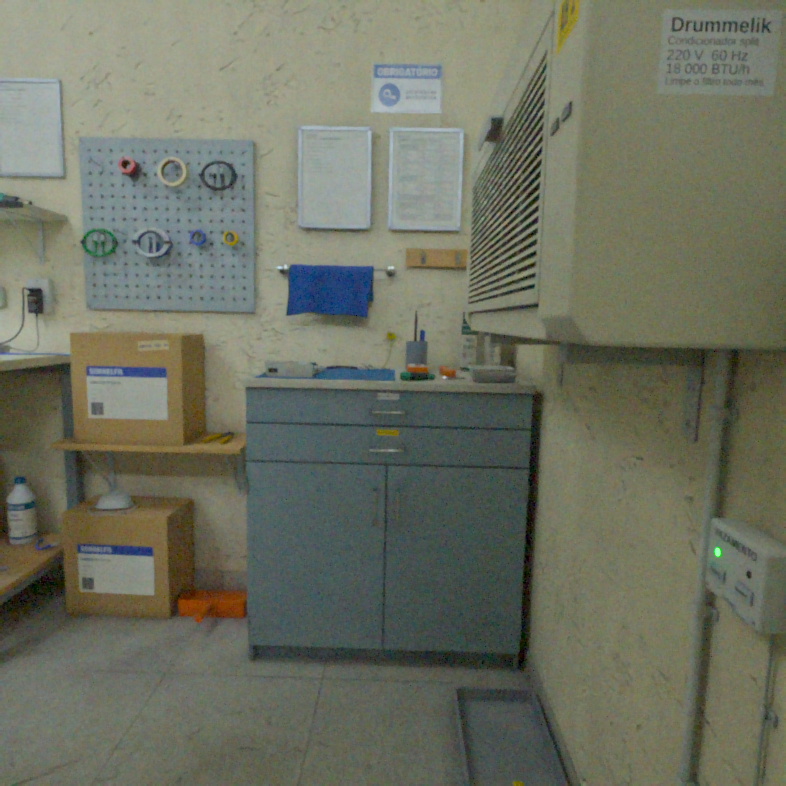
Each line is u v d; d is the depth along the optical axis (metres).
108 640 1.887
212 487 2.216
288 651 1.815
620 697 1.042
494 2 1.979
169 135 2.057
